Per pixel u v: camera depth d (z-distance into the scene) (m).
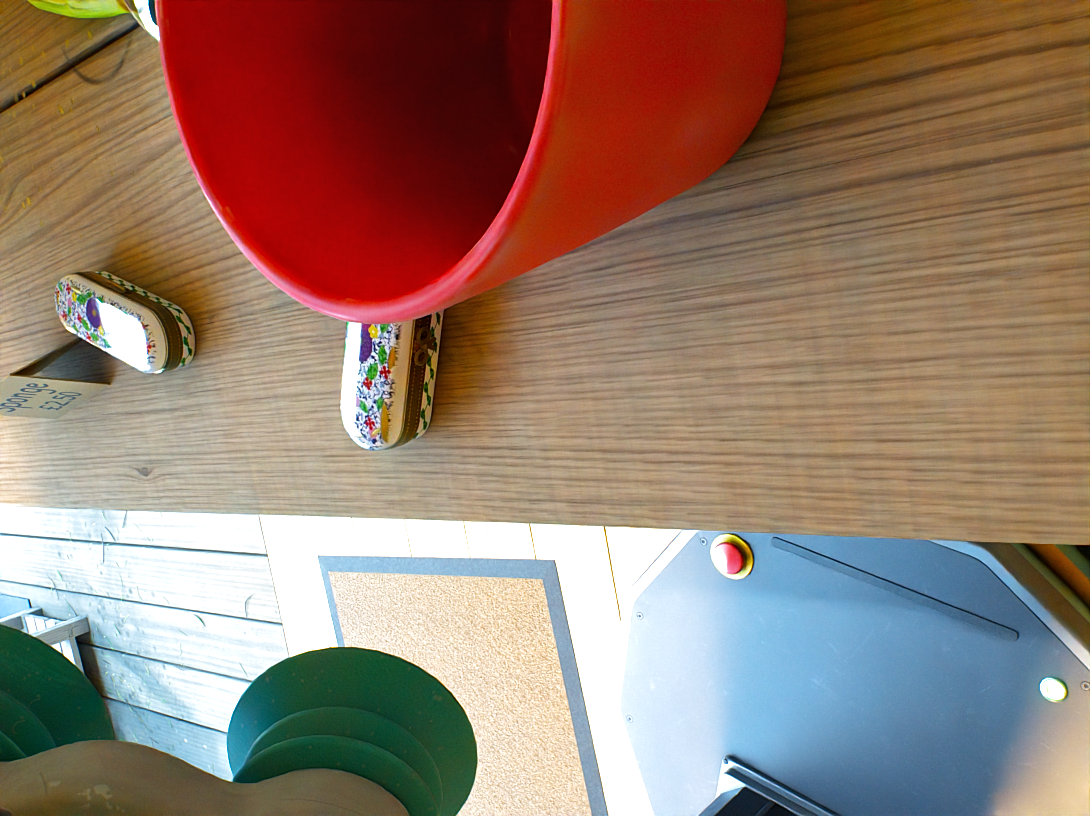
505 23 0.261
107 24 0.396
